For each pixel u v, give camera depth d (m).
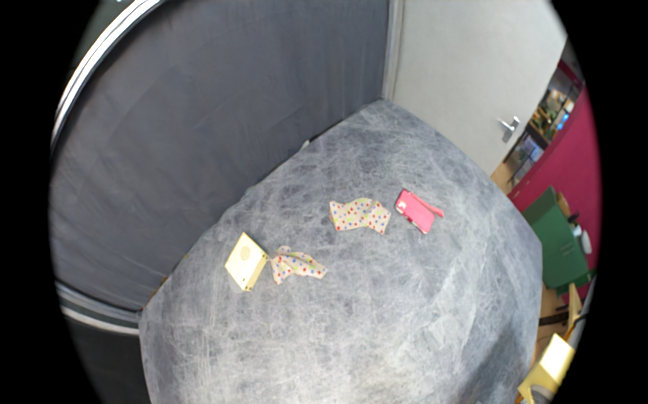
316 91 0.526
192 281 0.382
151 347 0.224
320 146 0.627
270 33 0.291
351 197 0.490
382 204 0.465
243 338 0.303
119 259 0.190
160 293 0.347
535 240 0.251
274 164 0.592
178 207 0.350
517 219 0.330
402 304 0.317
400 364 0.243
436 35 0.489
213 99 0.294
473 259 0.323
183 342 0.270
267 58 0.334
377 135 0.635
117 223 0.169
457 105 0.627
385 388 0.220
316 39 0.387
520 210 0.893
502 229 0.335
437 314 0.282
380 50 0.581
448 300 0.291
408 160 0.548
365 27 0.460
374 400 0.208
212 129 0.342
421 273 0.345
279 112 0.473
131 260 0.232
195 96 0.257
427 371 0.216
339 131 0.669
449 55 0.500
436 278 0.329
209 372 0.238
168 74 0.169
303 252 0.418
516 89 0.261
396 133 0.637
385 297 0.334
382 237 0.414
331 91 0.585
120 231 0.182
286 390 0.237
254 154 0.496
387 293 0.338
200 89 0.256
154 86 0.155
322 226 0.451
